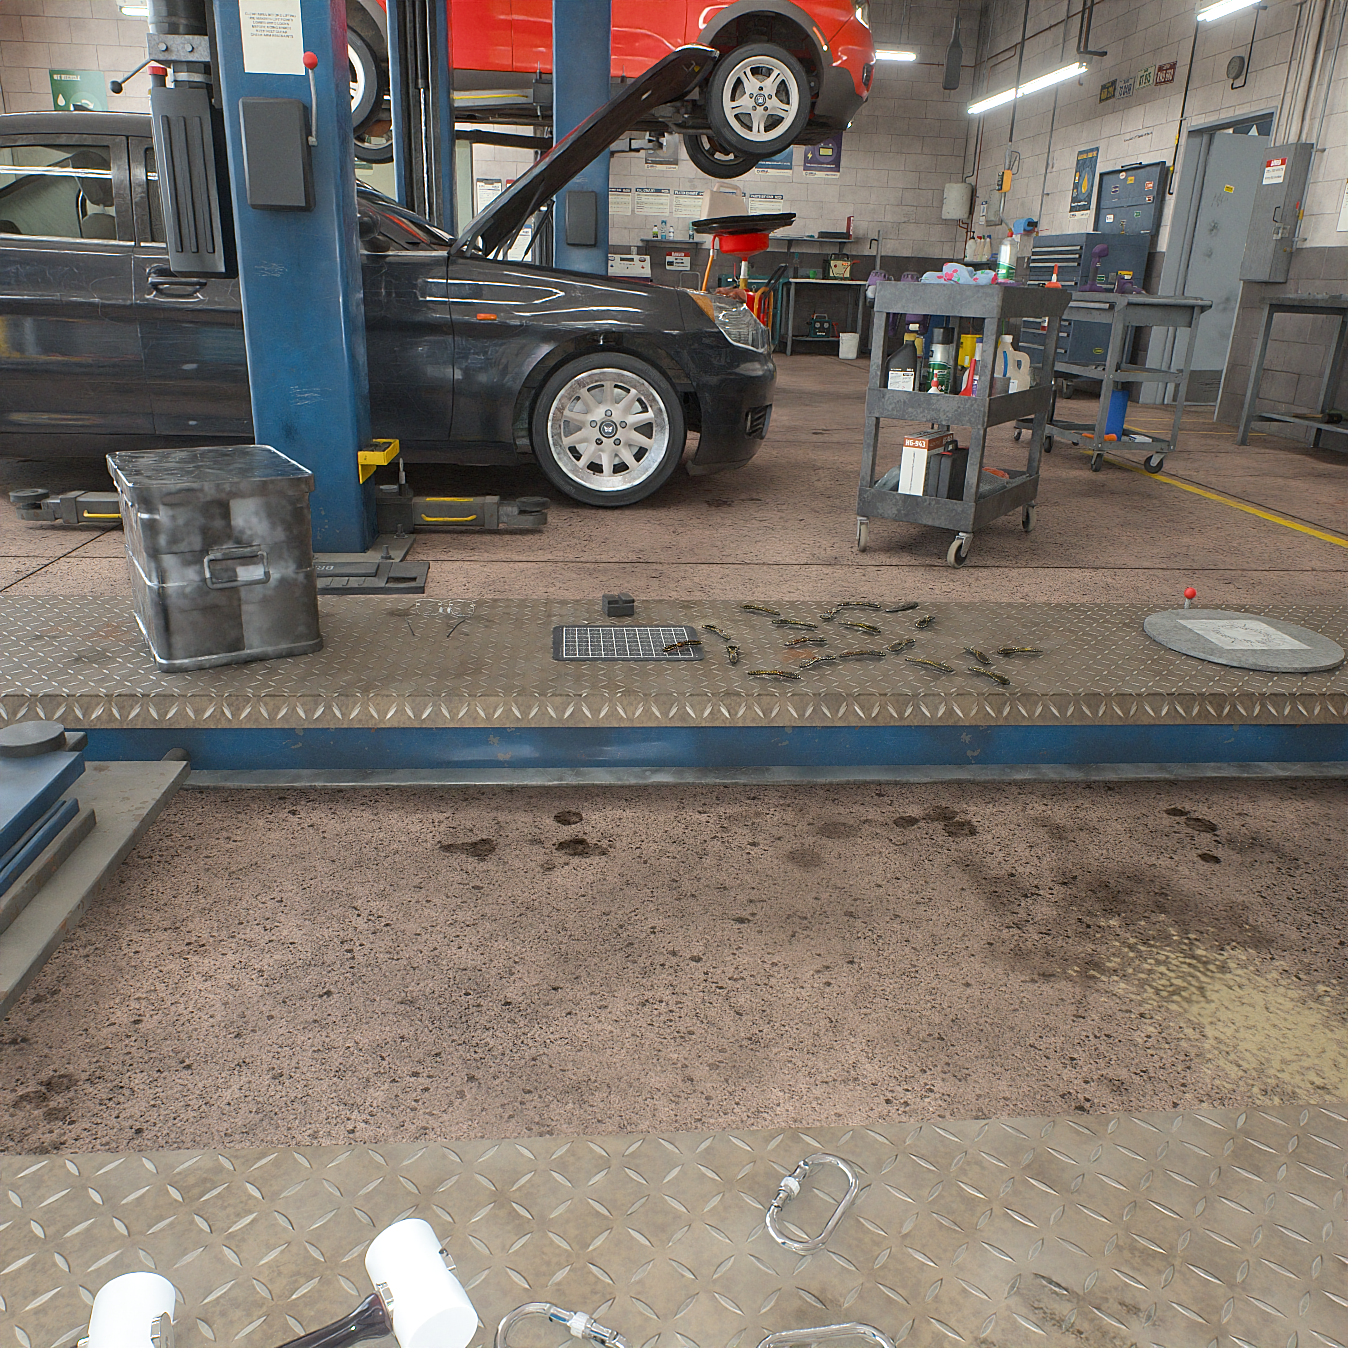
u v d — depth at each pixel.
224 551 1.927
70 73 9.219
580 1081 1.243
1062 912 1.616
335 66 2.965
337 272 3.112
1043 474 5.443
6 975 1.242
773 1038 1.326
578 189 5.863
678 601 2.494
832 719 1.962
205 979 1.393
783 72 6.461
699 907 1.596
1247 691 2.059
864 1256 0.832
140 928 1.495
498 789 1.935
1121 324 5.247
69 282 3.764
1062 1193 0.896
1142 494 5.007
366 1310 0.735
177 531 1.880
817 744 1.974
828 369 11.427
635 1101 1.216
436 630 2.233
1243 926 1.595
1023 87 9.050
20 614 2.240
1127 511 4.603
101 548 3.430
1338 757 2.087
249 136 2.894
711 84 6.458
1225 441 6.971
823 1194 0.888
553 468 4.142
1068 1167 0.924
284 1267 0.804
